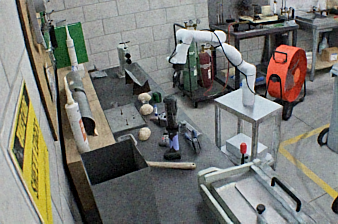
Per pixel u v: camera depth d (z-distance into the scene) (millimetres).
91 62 3629
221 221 1105
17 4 868
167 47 3903
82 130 1162
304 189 2362
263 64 4131
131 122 1935
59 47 2156
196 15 3851
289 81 3552
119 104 2184
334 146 2698
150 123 1903
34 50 1027
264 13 3947
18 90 668
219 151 1577
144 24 3663
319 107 3513
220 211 1102
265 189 1190
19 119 579
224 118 3520
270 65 3284
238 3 3959
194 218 1194
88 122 1421
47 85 1236
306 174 2518
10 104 553
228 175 1255
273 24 3710
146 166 1028
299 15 4172
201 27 3950
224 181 1263
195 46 4037
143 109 1974
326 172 2499
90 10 3359
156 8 3629
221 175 1239
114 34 3585
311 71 4130
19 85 694
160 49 3880
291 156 2767
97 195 943
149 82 2488
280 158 2763
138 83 2248
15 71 674
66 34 2135
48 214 595
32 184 537
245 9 4035
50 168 849
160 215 1227
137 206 1034
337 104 2535
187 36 1775
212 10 3873
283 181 1216
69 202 1042
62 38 2136
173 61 1809
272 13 4228
